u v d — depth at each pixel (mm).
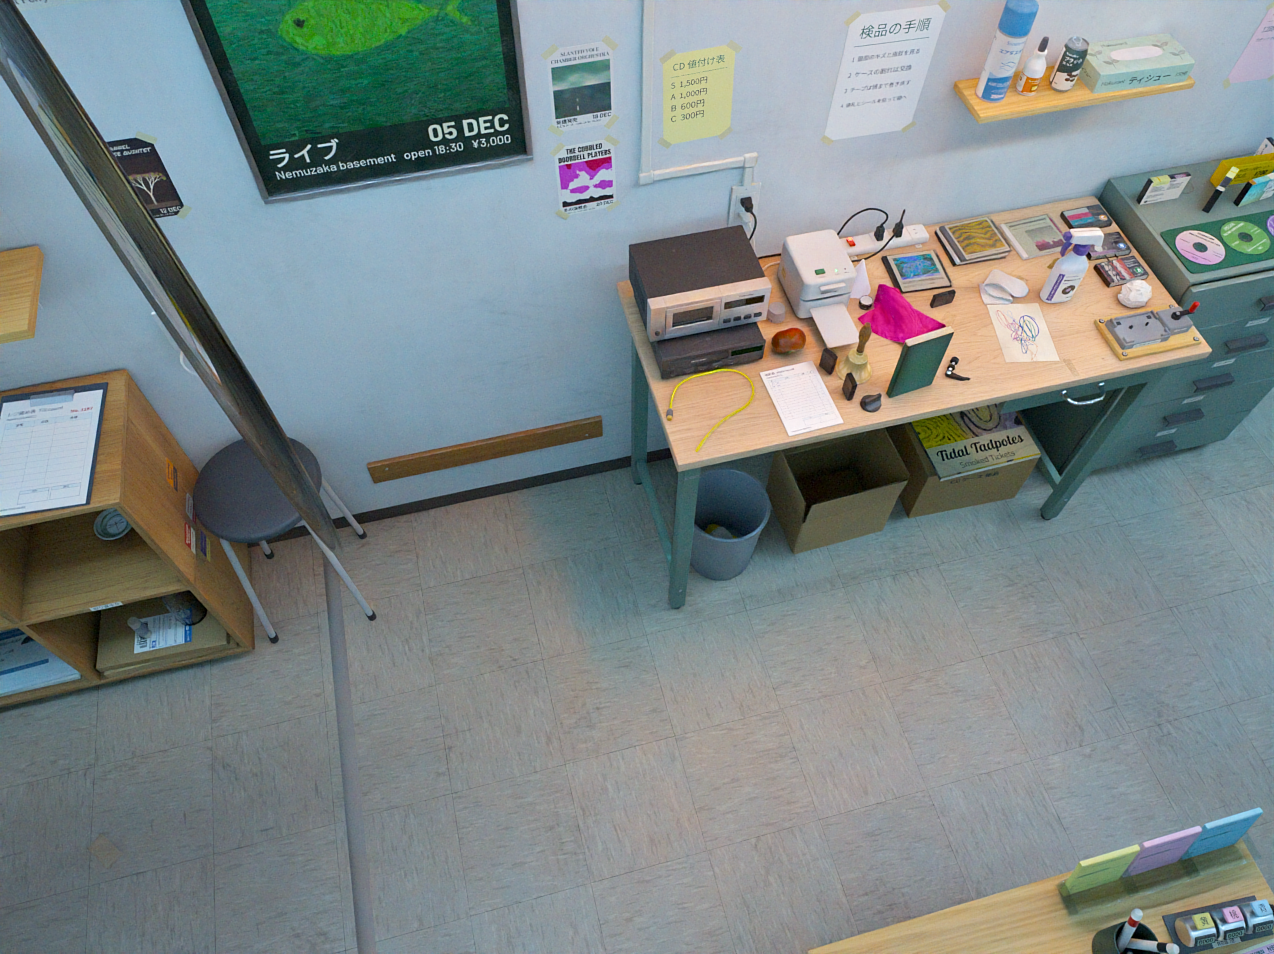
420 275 2121
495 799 2445
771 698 2598
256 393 263
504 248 2119
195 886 2324
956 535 2883
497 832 2401
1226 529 2902
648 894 2324
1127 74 1999
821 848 2386
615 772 2485
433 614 2726
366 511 2843
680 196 2125
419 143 1829
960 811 2438
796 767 2496
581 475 2979
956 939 1553
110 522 2335
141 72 1586
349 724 2542
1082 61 1964
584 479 2982
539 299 2282
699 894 2325
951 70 2024
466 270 2144
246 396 297
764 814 2430
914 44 1942
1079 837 2405
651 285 2021
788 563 2826
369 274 2081
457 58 1704
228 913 2292
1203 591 2786
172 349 2113
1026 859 2375
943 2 1875
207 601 2331
